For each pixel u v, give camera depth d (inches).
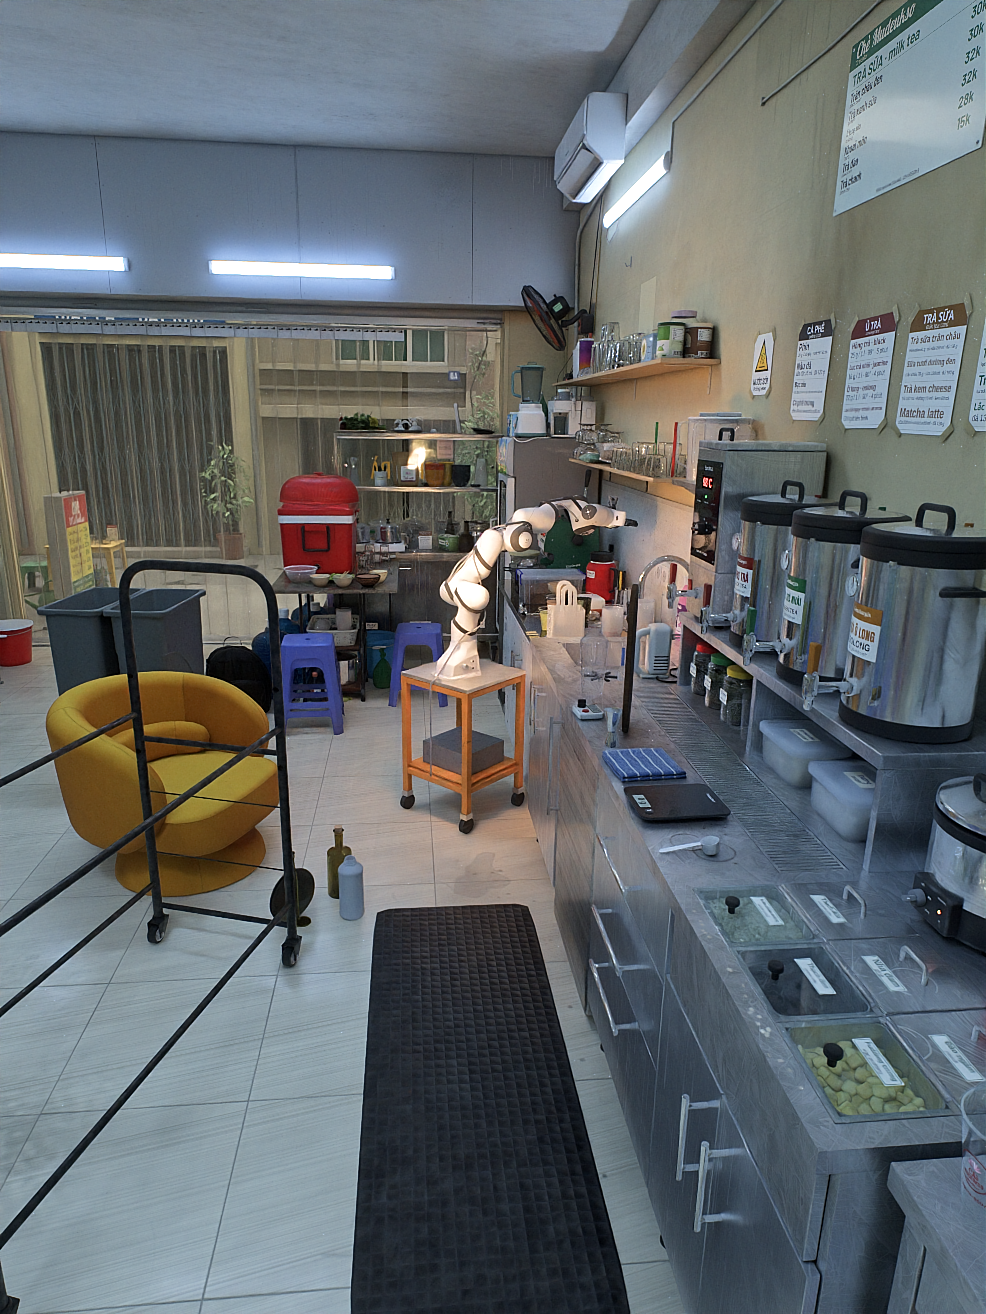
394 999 98.81
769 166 106.66
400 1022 95.07
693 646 104.98
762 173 108.76
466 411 401.97
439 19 143.18
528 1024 95.07
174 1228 70.87
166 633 141.74
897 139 78.70
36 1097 84.20
